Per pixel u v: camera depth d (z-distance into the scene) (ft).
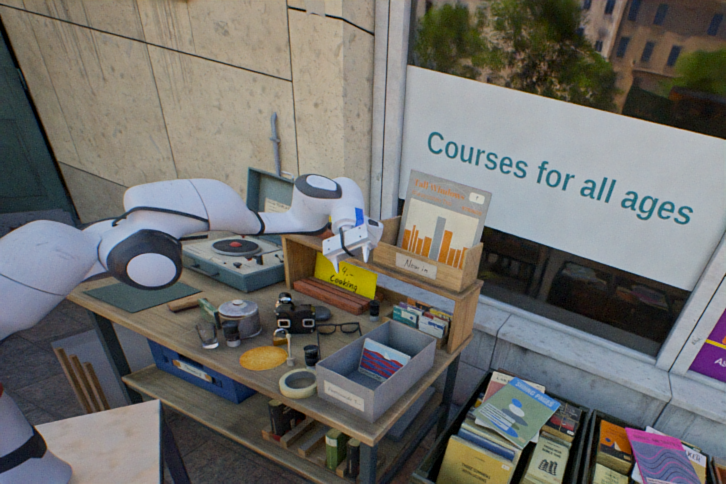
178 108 6.172
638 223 5.226
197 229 2.420
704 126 13.719
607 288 8.934
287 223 3.073
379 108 5.637
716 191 4.740
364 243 2.956
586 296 8.098
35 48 6.712
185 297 3.931
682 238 5.115
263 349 3.472
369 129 5.799
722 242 4.861
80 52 6.378
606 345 6.091
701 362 5.787
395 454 4.139
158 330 3.388
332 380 2.948
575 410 4.177
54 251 1.936
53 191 8.139
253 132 5.861
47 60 6.735
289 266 4.422
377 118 5.717
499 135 5.356
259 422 4.098
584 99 14.738
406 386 3.387
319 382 3.026
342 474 3.688
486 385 4.655
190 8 5.301
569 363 5.606
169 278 2.251
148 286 2.191
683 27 12.806
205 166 6.531
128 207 2.163
